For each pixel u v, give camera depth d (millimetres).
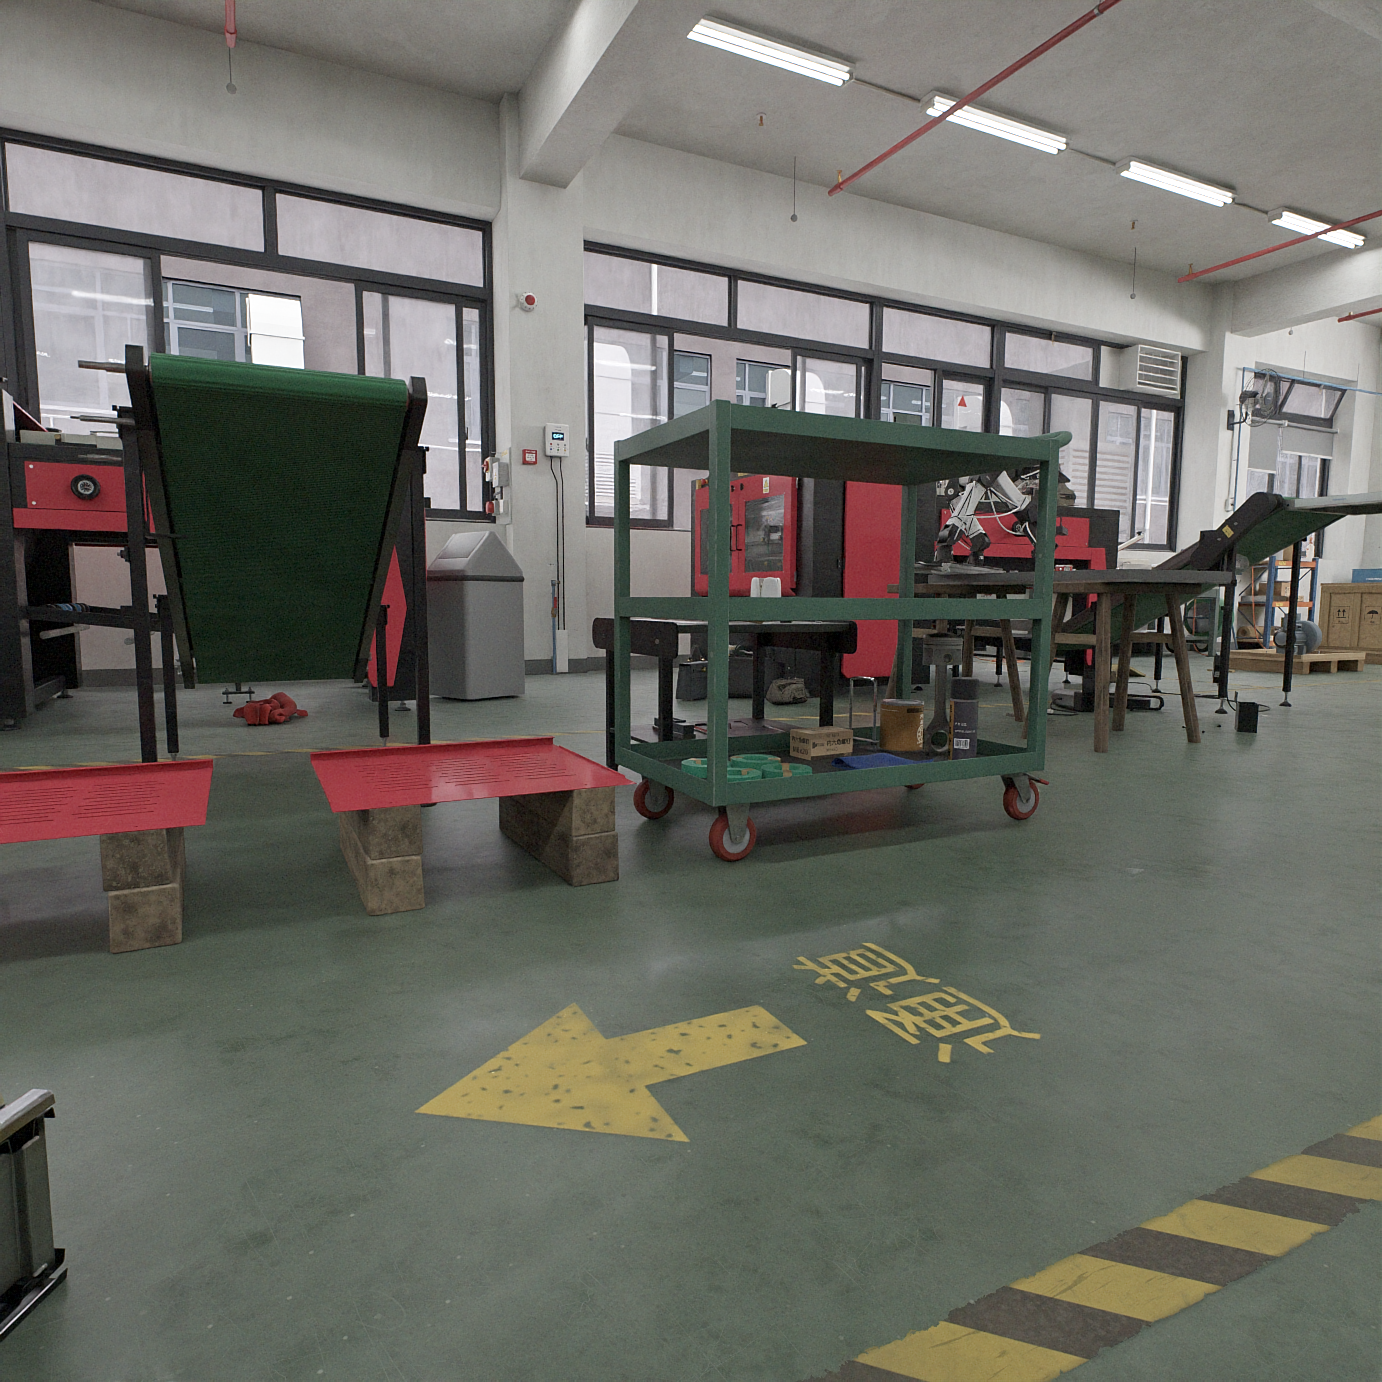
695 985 1207
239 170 5350
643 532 6535
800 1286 679
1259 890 1617
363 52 5249
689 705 4380
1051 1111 913
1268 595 9204
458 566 4435
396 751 1946
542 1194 782
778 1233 736
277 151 5266
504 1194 782
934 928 1421
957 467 2089
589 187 6112
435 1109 909
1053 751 3098
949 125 6022
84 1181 796
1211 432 9119
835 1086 958
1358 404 10356
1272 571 9169
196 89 5060
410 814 1483
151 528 3552
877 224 7179
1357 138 6162
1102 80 5492
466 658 4438
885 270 7256
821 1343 627
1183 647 3286
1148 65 5336
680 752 2198
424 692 2207
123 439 1841
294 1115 899
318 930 1399
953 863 1773
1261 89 5579
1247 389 9183
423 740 2217
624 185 6220
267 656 2853
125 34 4891
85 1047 1032
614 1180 801
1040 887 1627
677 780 1821
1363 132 6083
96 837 1930
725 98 5711
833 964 1279
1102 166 6578
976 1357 614
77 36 4799
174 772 1738
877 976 1239
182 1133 868
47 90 4765
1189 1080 974
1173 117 5907
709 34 4935
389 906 1472
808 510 4607
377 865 1457
